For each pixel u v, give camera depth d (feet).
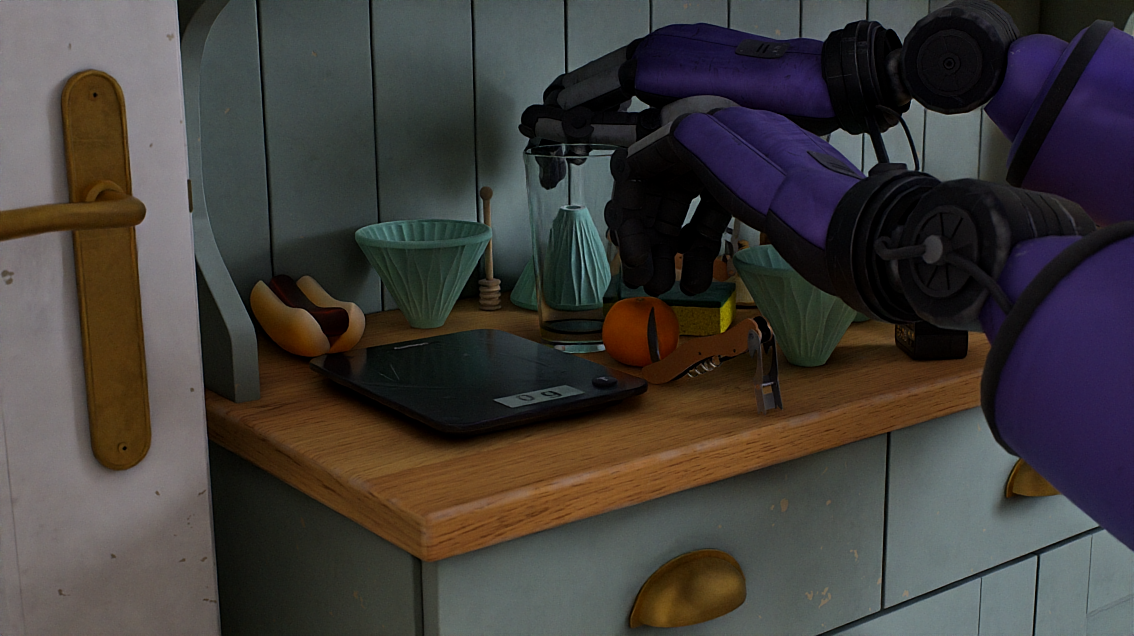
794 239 2.957
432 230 4.357
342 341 3.811
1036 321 2.357
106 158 2.803
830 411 3.398
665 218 3.640
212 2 3.328
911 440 3.701
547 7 4.586
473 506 2.825
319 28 4.134
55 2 2.707
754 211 3.034
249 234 4.114
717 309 4.036
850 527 3.616
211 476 3.681
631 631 3.229
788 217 2.966
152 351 2.941
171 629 3.072
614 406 3.437
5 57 2.667
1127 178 3.572
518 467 3.023
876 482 3.646
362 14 4.206
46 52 2.712
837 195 2.953
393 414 3.397
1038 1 6.044
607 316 3.754
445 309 4.197
